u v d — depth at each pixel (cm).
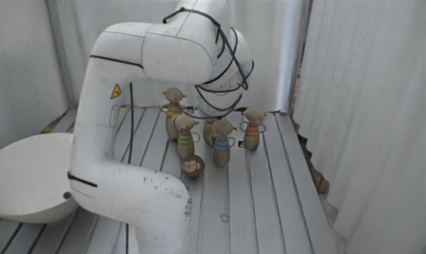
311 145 92.4
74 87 111.8
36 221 55.6
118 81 40.7
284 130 103.7
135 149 91.4
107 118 40.9
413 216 39.0
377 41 52.6
